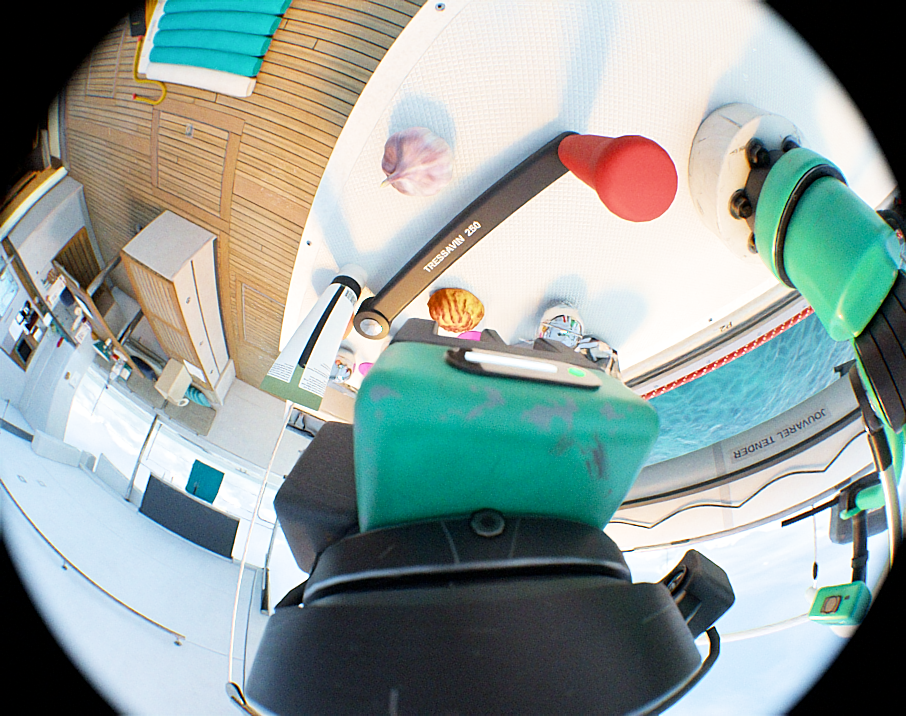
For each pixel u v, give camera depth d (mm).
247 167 804
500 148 167
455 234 205
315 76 519
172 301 977
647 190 78
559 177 161
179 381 1679
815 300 57
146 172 634
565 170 155
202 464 2134
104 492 1028
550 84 115
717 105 72
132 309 1620
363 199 215
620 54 77
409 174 157
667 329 281
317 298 330
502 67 111
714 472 697
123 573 442
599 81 102
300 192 943
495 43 95
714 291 216
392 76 122
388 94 135
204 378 1804
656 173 71
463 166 184
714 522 634
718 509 626
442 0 66
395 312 272
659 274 225
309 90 564
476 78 121
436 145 148
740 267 179
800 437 404
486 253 252
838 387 289
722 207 114
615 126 128
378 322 280
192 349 1397
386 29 394
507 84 122
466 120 151
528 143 159
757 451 562
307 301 337
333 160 183
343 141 169
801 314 150
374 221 235
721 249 175
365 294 317
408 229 240
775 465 469
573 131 134
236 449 2448
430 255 221
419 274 237
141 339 1658
